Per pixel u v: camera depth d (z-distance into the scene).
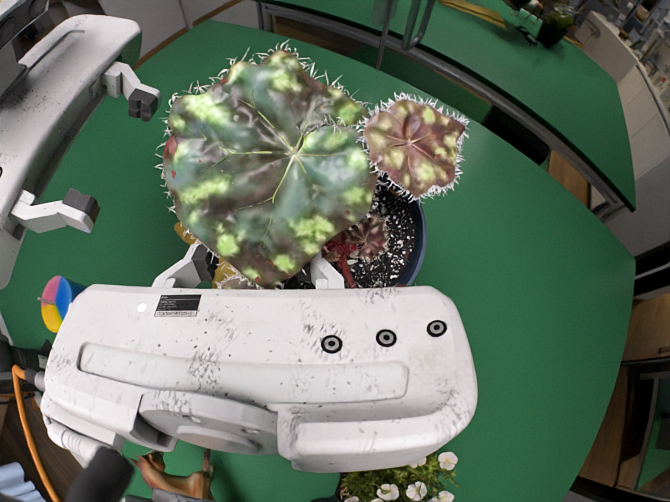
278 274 0.144
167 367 0.093
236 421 0.070
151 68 0.563
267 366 0.098
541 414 0.345
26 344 0.322
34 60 0.080
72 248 0.397
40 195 0.101
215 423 0.071
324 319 0.112
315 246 0.136
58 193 0.433
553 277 0.426
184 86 0.533
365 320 0.112
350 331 0.108
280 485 0.305
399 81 0.557
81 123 0.122
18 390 0.076
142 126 0.492
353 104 0.116
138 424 0.080
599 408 0.340
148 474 0.179
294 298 0.121
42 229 0.096
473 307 0.404
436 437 0.068
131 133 0.486
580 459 0.306
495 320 0.398
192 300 0.117
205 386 0.089
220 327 0.107
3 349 0.209
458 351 0.094
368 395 0.090
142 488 0.274
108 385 0.080
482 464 0.320
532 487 0.296
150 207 0.431
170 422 0.077
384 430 0.069
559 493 0.283
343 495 0.229
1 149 0.068
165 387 0.086
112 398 0.076
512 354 0.381
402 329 0.108
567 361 0.375
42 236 0.399
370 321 0.112
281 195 0.126
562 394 0.355
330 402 0.088
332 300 0.120
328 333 0.107
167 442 0.092
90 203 0.106
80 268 0.387
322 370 0.097
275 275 0.144
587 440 0.319
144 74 0.555
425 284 0.413
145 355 0.096
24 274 0.368
